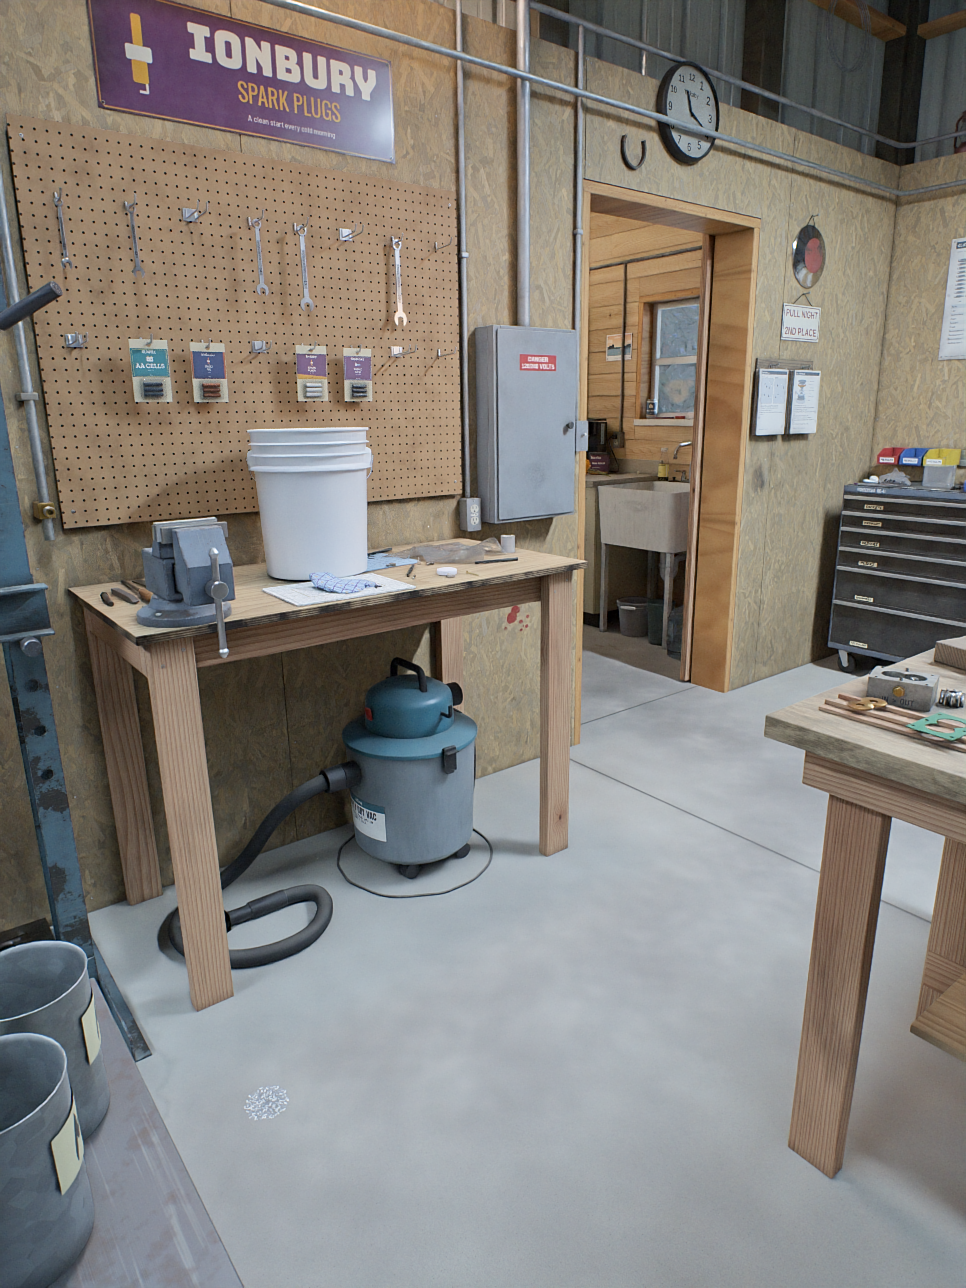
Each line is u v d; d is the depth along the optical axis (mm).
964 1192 1388
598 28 2632
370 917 2191
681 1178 1427
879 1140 1493
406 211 2351
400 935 2114
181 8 1910
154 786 2262
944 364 3912
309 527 2001
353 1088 1632
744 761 3129
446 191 2417
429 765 2234
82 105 1831
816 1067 1402
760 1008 1835
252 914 2172
